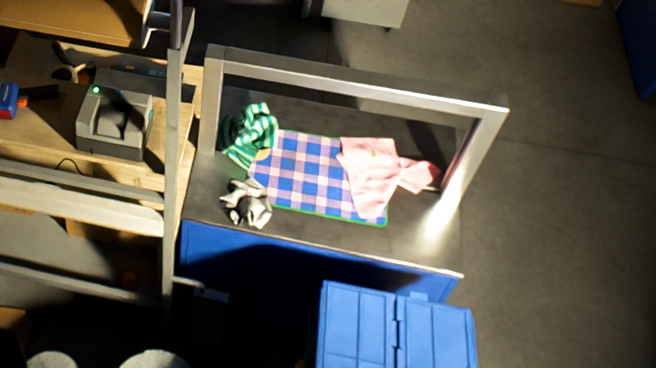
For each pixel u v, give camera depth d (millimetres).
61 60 2856
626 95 3785
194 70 2869
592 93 3794
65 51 2936
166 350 2924
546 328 2981
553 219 3310
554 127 3650
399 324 2085
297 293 2625
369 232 2403
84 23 1855
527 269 3150
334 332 2068
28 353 2917
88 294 3079
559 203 3364
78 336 2962
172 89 1824
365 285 2478
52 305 3048
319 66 2233
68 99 2324
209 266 2634
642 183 3434
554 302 3053
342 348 2038
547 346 2933
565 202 3368
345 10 3973
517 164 3505
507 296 3071
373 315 2100
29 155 2605
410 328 2075
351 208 2459
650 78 3664
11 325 2951
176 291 3087
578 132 3630
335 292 2146
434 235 2395
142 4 1836
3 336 1079
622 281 3114
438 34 4075
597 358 2901
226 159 2593
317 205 2467
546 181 3442
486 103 2137
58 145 2207
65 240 3051
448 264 2328
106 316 3016
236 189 2420
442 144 2634
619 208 3347
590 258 3184
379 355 2025
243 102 2763
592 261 3175
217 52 2272
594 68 3907
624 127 3649
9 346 1103
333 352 2027
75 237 3060
